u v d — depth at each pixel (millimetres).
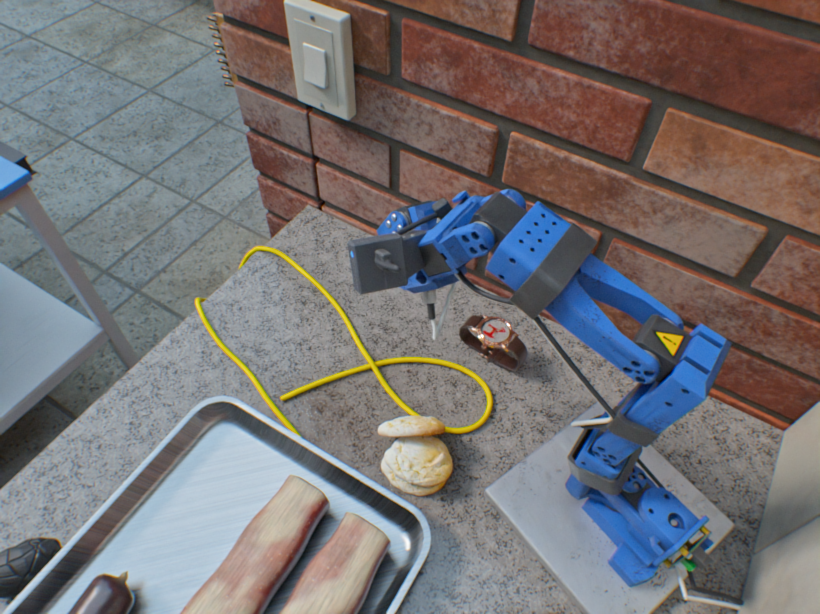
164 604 526
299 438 594
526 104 546
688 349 376
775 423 648
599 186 562
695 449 629
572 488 545
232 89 2568
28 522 568
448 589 540
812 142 441
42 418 1610
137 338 1774
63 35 2807
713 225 526
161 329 1796
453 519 579
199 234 2041
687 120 477
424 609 530
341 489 590
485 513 583
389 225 469
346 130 701
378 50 593
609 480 487
